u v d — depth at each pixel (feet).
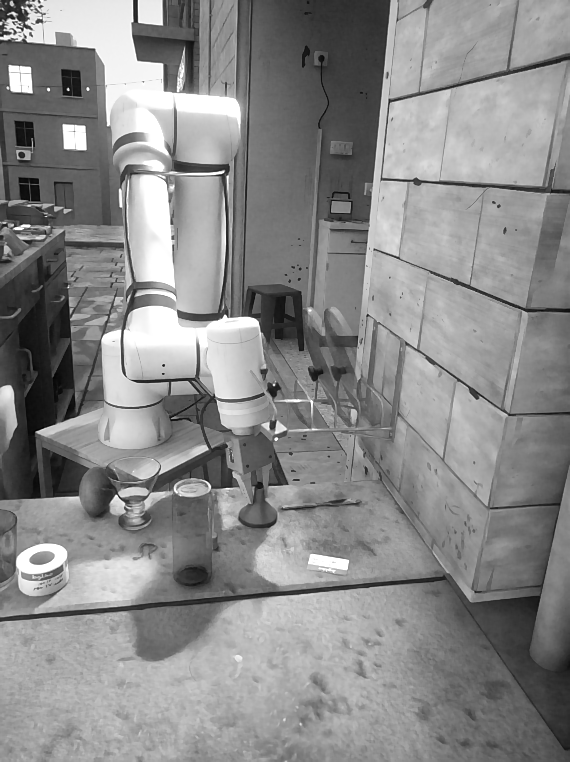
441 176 3.516
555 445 3.031
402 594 3.324
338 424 9.931
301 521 3.933
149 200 4.117
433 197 3.645
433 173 3.634
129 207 4.115
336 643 2.952
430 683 2.748
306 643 2.938
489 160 3.014
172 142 4.566
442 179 3.504
